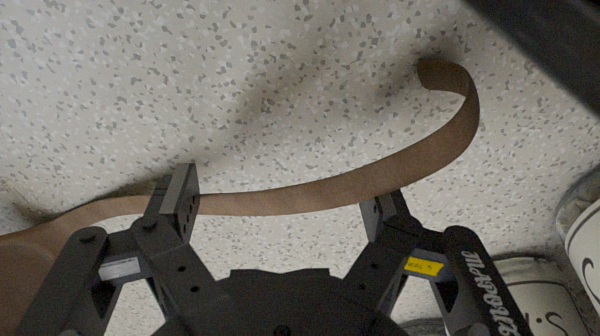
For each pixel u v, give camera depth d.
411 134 0.210
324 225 0.261
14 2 0.159
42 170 0.222
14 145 0.209
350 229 0.265
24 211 0.246
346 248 0.279
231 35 0.170
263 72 0.183
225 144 0.212
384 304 0.136
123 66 0.179
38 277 0.256
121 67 0.180
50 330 0.106
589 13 0.053
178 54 0.176
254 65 0.180
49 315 0.110
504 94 0.194
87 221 0.247
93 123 0.201
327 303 0.108
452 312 0.136
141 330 0.359
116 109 0.195
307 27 0.169
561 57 0.055
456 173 0.230
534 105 0.198
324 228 0.263
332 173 0.228
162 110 0.196
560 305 0.256
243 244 0.274
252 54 0.177
